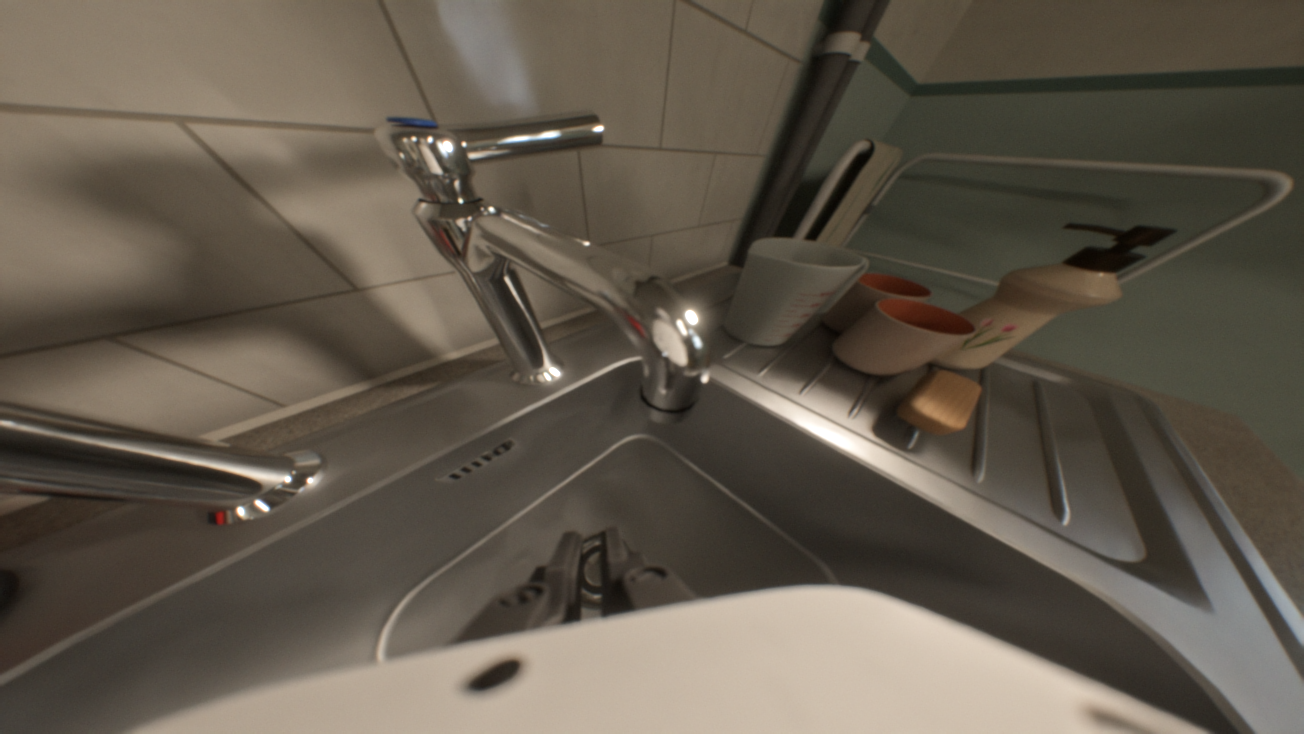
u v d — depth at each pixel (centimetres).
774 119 33.8
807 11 26.4
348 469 16.9
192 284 13.6
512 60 15.6
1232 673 12.0
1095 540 16.5
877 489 19.9
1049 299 21.5
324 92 12.4
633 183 26.6
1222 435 23.7
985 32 49.4
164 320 13.8
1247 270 47.1
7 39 8.3
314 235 15.2
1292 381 50.5
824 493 24.2
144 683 13.3
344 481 16.3
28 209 10.1
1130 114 45.6
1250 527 17.4
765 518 34.6
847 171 44.0
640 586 5.7
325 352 19.2
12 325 11.3
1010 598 17.3
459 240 12.5
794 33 27.1
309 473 16.0
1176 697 12.2
